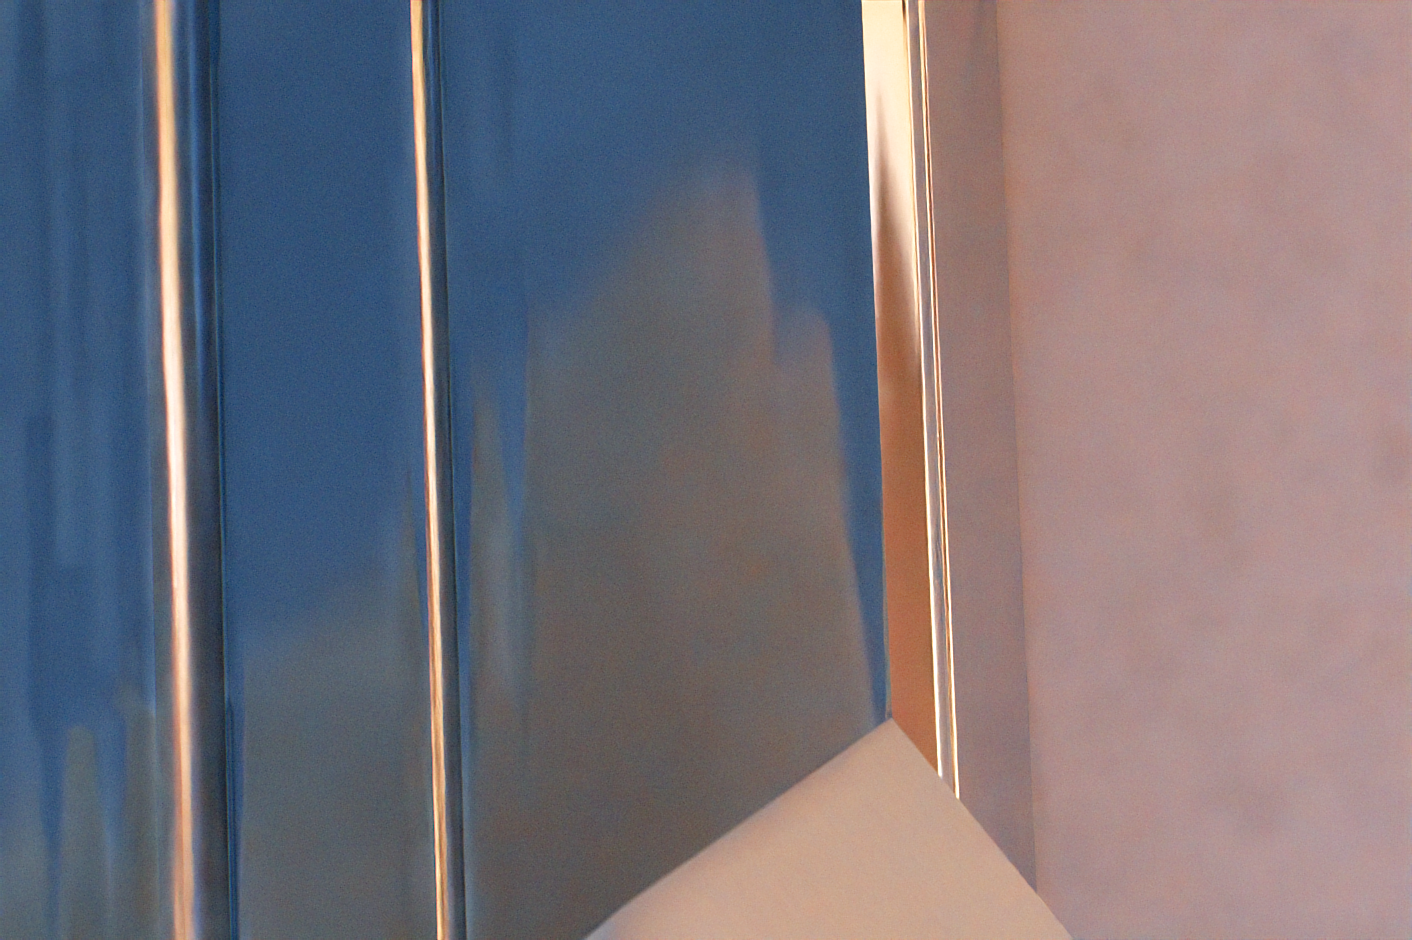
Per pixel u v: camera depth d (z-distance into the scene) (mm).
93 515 110
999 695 105
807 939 55
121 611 109
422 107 107
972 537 104
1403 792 104
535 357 105
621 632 103
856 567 102
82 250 111
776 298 103
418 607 106
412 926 105
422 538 106
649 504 103
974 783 103
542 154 105
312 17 108
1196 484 107
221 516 108
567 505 104
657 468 103
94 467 110
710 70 104
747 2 104
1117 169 108
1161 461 107
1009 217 110
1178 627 107
